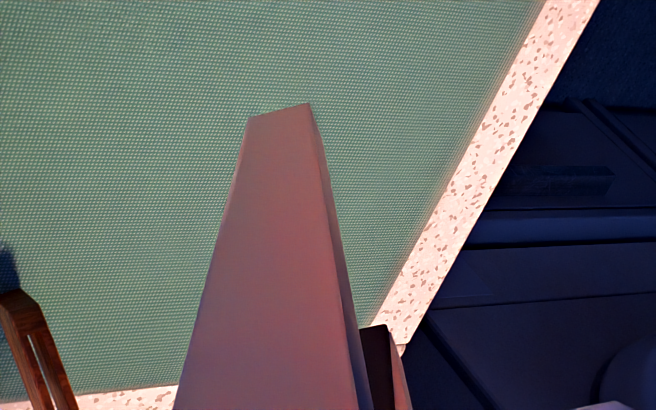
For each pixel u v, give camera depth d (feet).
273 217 0.475
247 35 1.512
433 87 1.727
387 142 1.751
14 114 1.417
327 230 0.459
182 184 1.612
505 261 5.629
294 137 0.514
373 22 1.600
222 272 0.457
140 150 1.542
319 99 1.638
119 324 1.718
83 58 1.416
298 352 0.412
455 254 2.016
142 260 1.662
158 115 1.521
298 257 0.451
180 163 1.588
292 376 0.403
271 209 0.479
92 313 1.678
